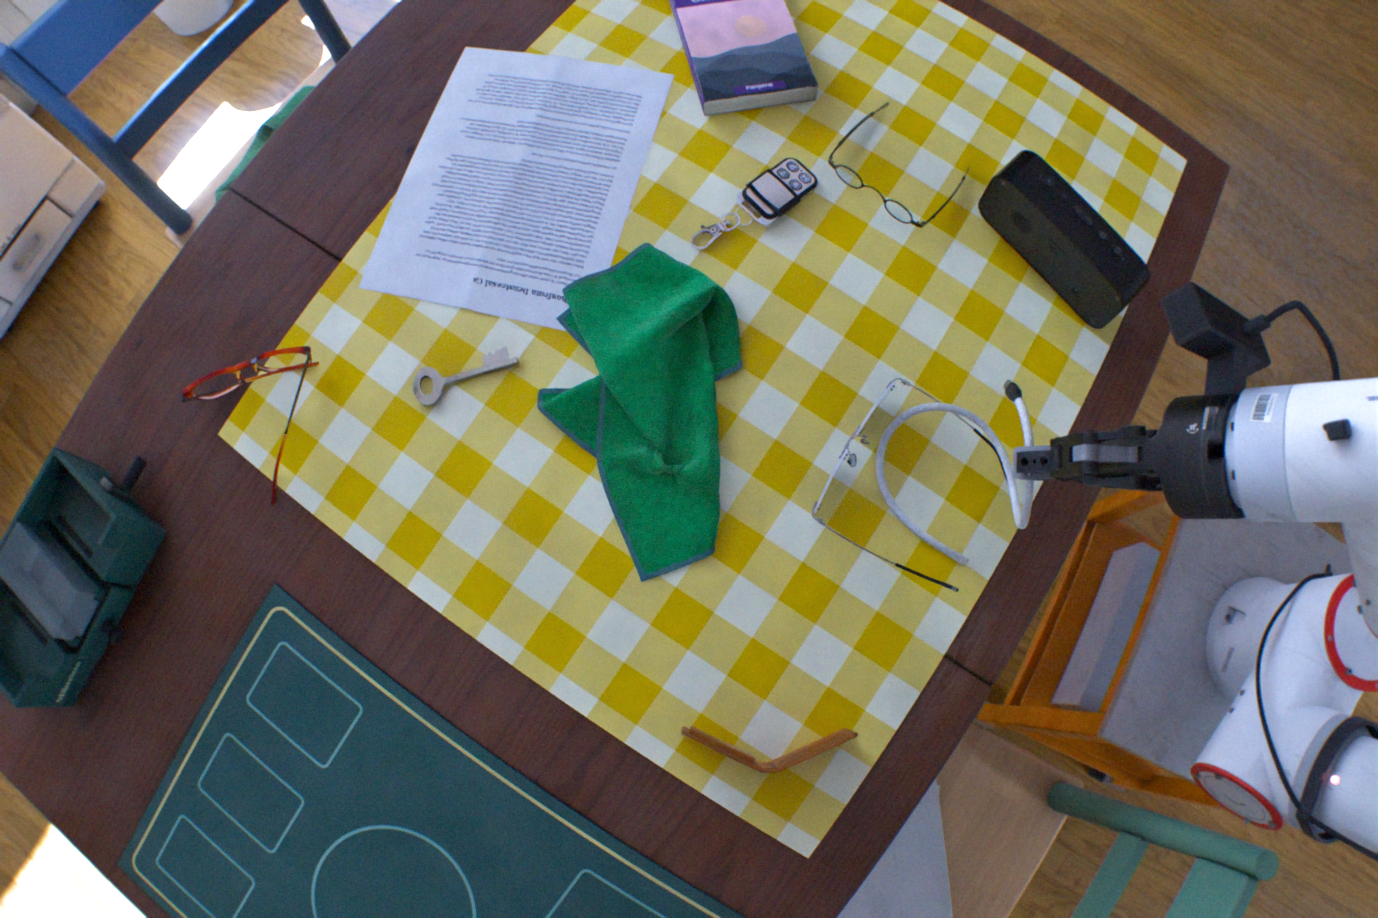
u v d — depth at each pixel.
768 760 0.678
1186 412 0.459
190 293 0.769
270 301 0.763
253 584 0.713
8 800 1.377
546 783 0.679
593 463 0.726
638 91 0.794
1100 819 0.807
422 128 0.794
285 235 0.776
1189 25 1.672
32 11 1.550
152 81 1.693
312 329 0.755
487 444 0.731
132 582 0.703
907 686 0.686
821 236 0.761
